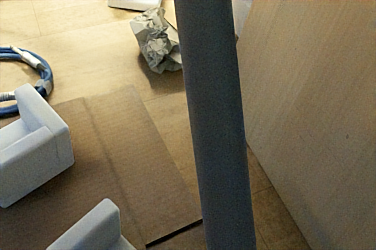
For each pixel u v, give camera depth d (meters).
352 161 0.478
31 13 0.820
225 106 0.112
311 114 0.529
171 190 0.577
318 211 0.528
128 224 0.539
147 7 0.844
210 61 0.109
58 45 0.765
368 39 0.451
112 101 0.675
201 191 0.122
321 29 0.507
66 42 0.772
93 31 0.799
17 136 0.589
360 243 0.475
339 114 0.491
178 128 0.660
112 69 0.736
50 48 0.758
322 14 0.504
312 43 0.521
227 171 0.117
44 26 0.797
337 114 0.493
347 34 0.475
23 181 0.534
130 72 0.734
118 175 0.586
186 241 0.531
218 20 0.107
